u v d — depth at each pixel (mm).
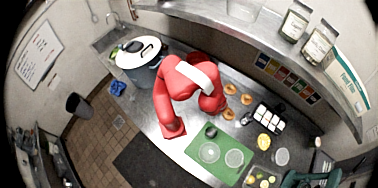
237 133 715
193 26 789
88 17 984
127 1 876
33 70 436
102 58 1078
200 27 760
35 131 503
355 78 132
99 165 1247
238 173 582
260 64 679
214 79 326
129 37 1255
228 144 672
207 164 616
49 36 530
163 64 369
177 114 761
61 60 914
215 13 380
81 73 1374
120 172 1248
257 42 316
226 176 577
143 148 1456
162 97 501
